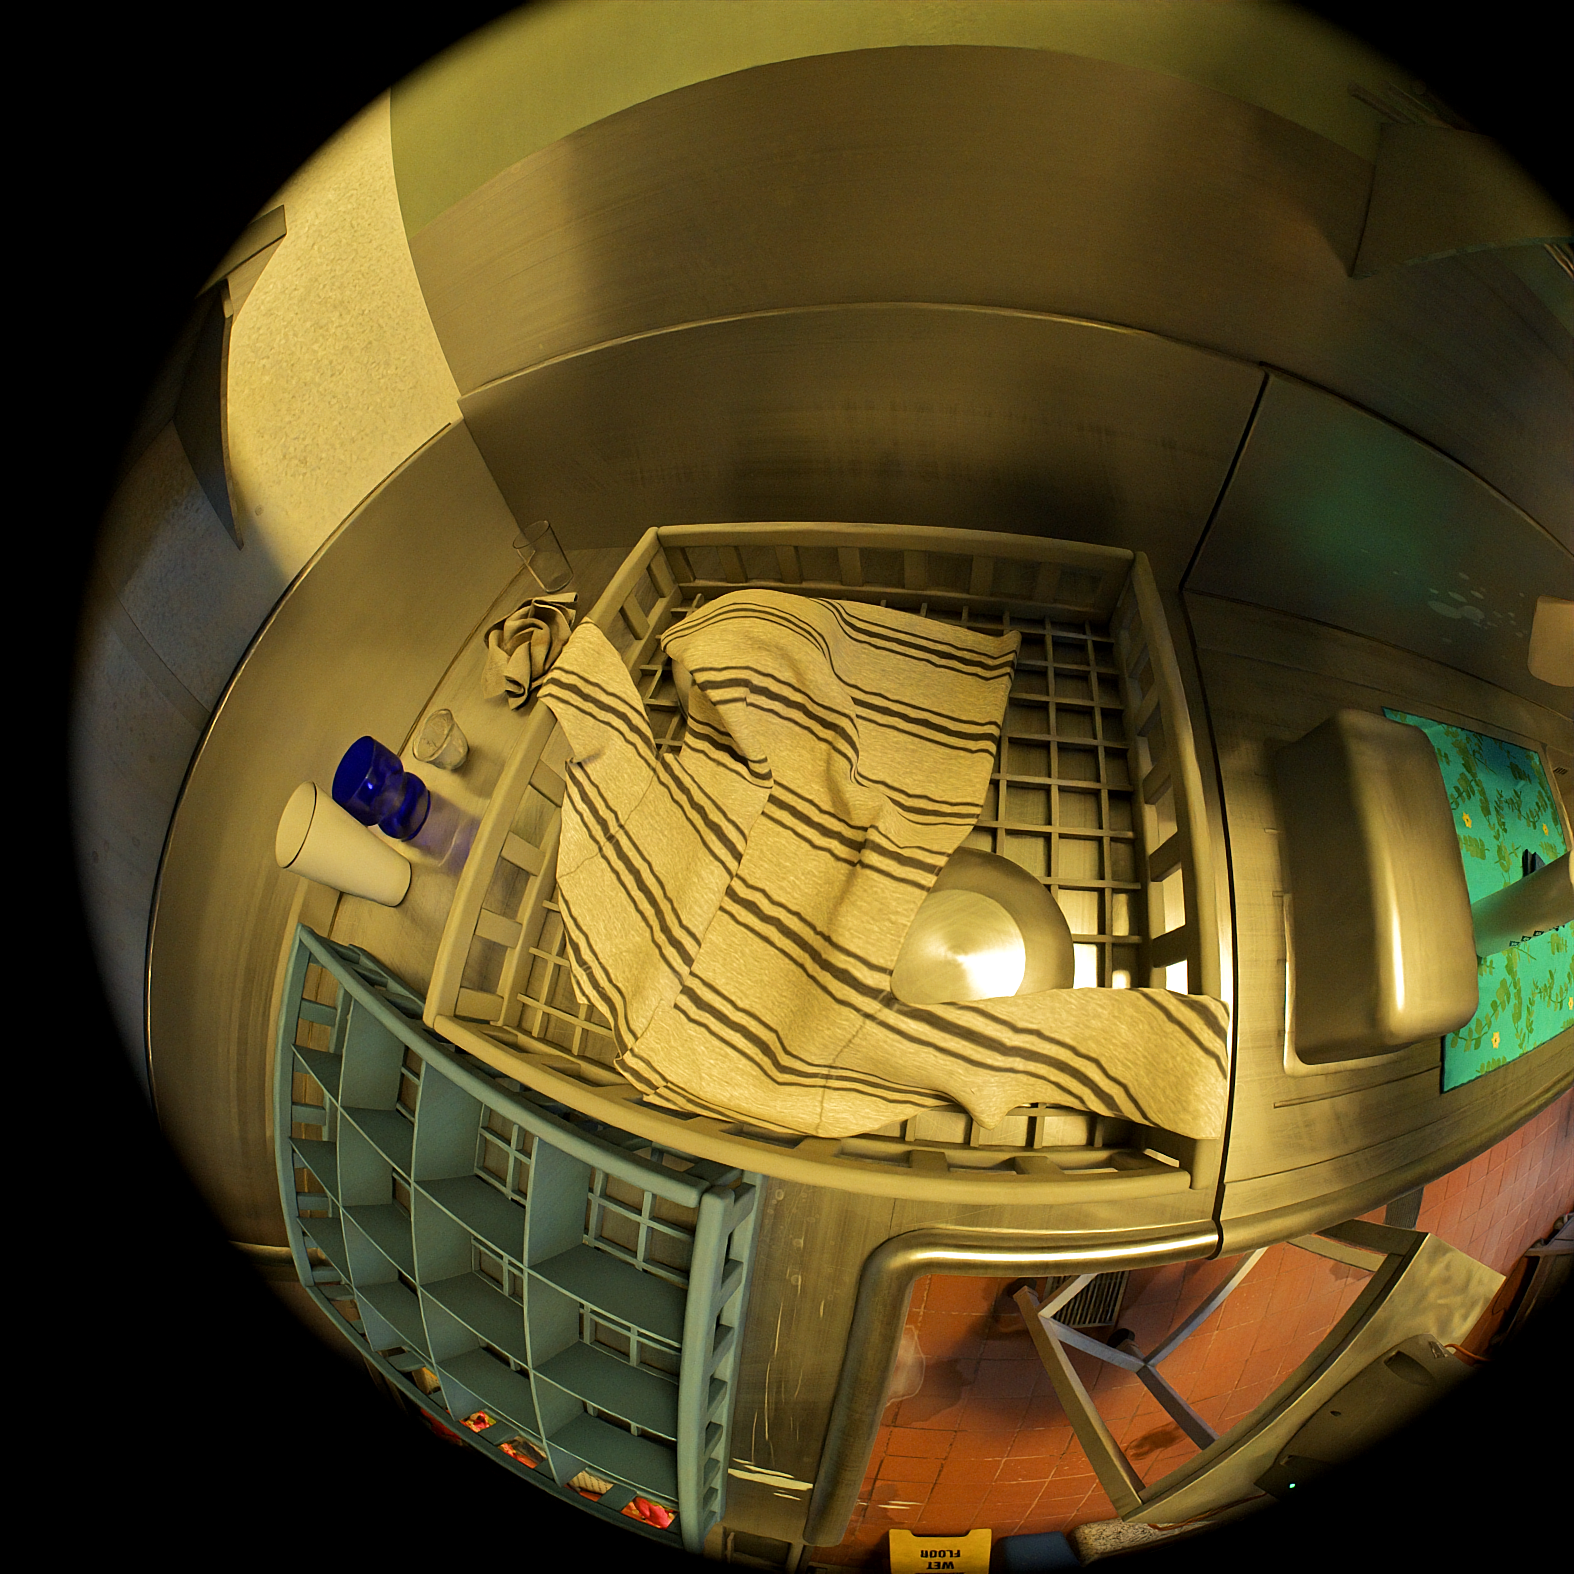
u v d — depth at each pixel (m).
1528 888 0.232
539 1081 0.201
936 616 0.516
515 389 0.383
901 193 0.253
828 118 0.185
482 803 0.401
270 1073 0.147
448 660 0.499
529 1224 0.157
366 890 0.291
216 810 0.158
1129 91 0.126
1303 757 0.381
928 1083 0.245
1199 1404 0.349
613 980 0.311
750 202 0.258
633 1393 0.101
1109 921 0.342
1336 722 0.341
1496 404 0.208
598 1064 0.279
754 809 0.373
